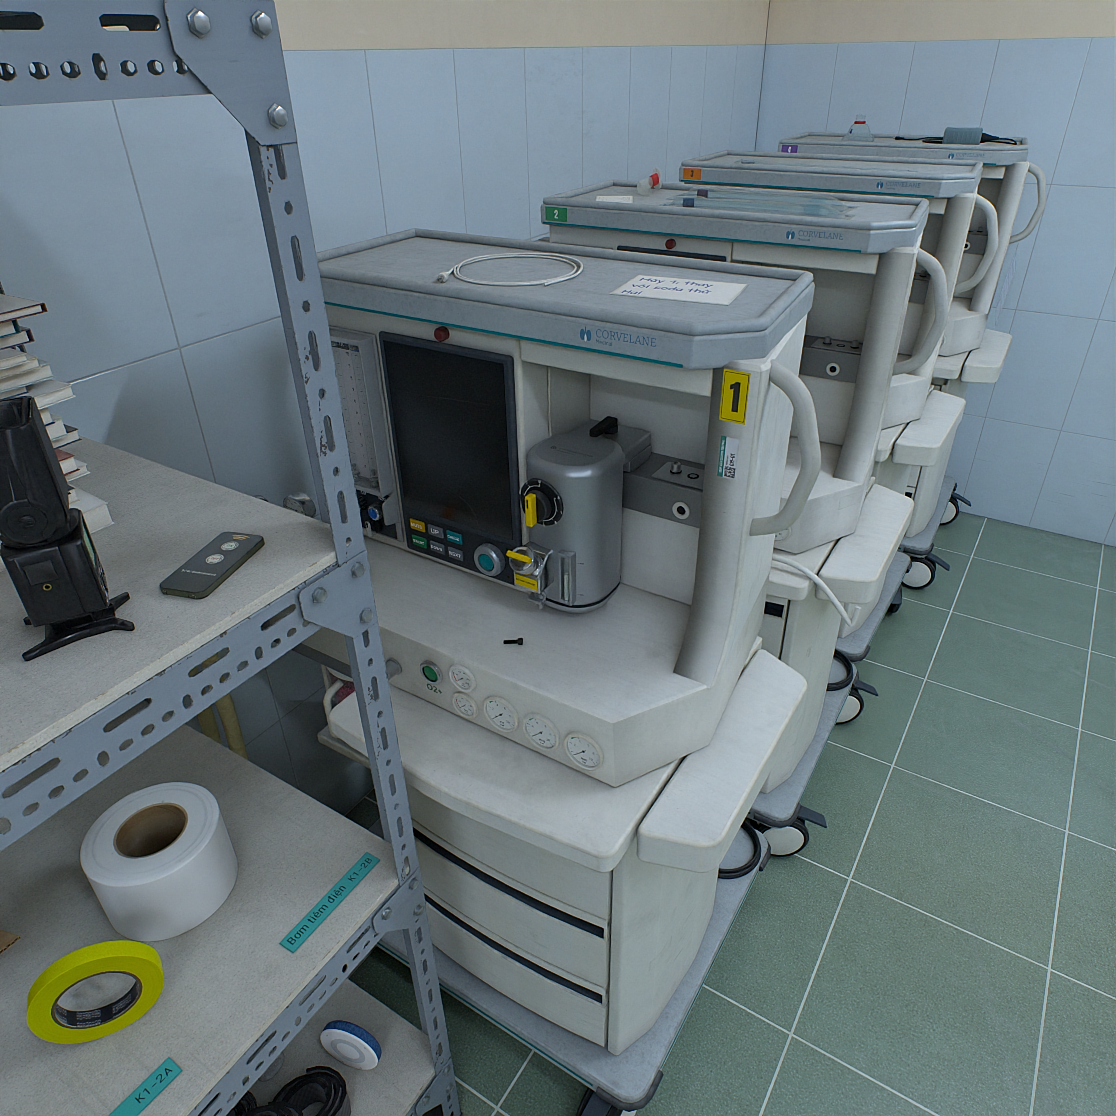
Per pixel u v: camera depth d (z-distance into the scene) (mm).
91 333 1167
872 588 1424
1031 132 2574
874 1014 1565
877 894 1787
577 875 1123
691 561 1125
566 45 1913
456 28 1604
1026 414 2953
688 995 1416
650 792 1015
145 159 1164
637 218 1495
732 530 950
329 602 779
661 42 2270
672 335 851
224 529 811
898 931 1711
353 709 1154
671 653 1074
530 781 1034
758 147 3027
